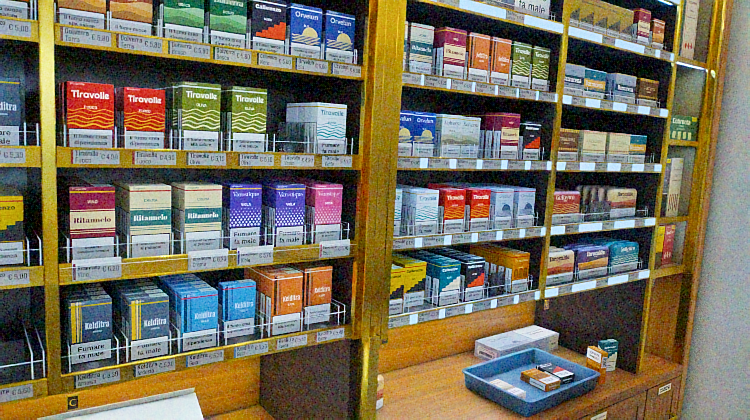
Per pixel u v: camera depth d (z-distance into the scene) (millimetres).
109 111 728
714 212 1649
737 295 1606
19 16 657
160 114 787
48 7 650
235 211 862
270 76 1006
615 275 1452
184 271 786
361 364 988
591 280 1385
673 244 1695
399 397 1384
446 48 1046
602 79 1369
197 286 863
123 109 760
